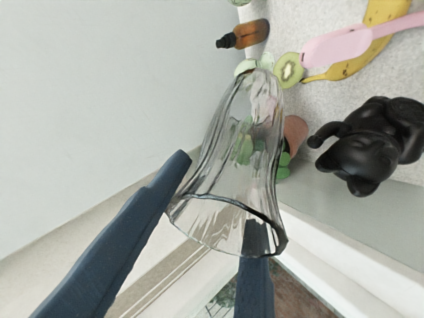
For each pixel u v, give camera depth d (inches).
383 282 7.53
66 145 10.29
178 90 13.15
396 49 7.62
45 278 13.54
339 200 10.50
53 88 9.30
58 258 13.66
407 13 6.90
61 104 9.66
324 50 6.17
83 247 14.49
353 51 6.24
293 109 13.43
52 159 10.11
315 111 12.08
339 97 10.41
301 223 10.30
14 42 8.12
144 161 13.22
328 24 9.06
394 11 6.46
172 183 2.90
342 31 6.11
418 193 9.19
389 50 7.80
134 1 10.18
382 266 7.15
